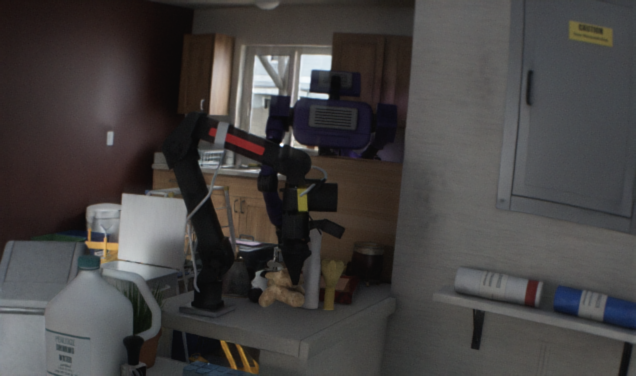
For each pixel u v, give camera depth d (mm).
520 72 1575
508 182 1671
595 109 1513
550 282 1696
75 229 5698
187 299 1720
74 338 1307
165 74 6165
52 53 4887
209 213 1543
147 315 1502
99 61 5374
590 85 1500
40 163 5150
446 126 1703
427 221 1796
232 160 6389
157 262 3807
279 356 1552
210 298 1601
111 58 5486
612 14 1408
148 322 1504
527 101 1558
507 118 1625
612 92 1479
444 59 1652
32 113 4918
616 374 1677
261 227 5862
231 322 1561
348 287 1822
